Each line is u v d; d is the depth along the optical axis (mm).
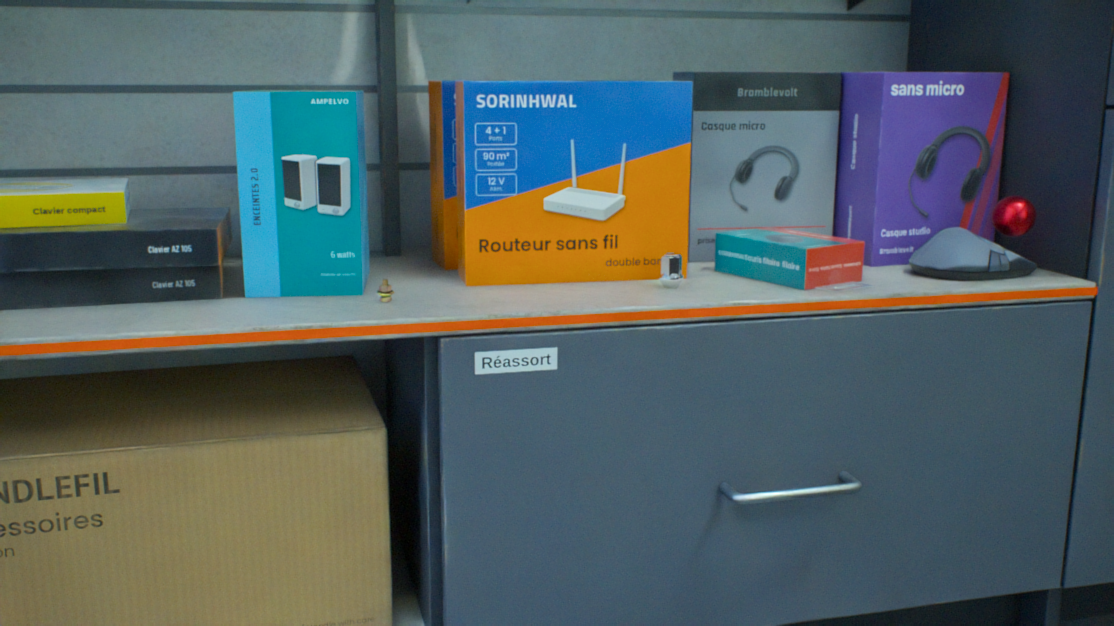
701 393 1014
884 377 1061
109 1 1158
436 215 1178
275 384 1123
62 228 963
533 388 970
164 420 1006
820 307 1026
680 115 1074
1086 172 1108
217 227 974
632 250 1094
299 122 982
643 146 1073
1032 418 1116
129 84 1180
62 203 974
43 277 957
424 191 1286
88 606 954
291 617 1009
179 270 989
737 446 1035
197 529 967
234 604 991
